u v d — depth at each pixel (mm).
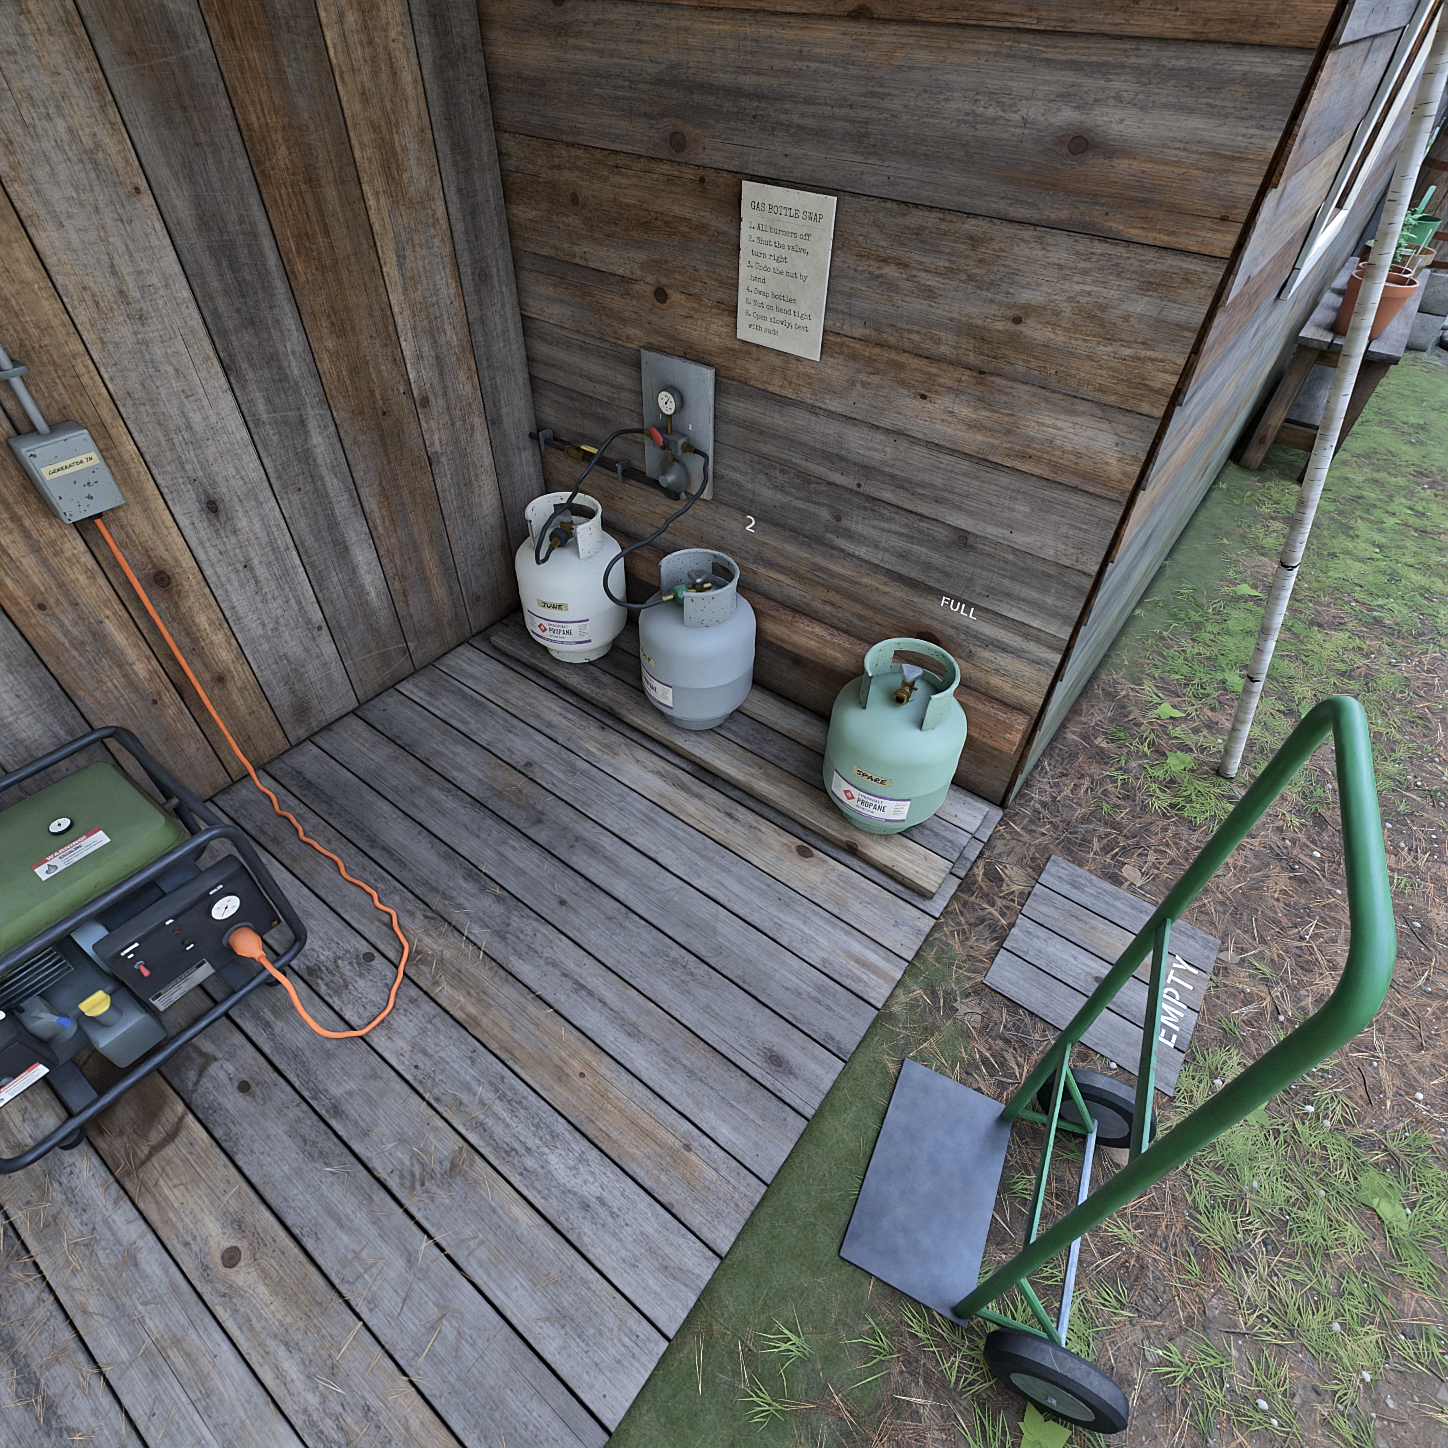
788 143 1485
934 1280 1321
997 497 1623
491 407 2205
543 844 1954
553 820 2009
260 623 1931
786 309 1668
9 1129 1455
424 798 2049
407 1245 1342
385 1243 1343
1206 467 2702
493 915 1806
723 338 1811
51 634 1582
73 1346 1234
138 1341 1240
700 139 1582
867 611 1995
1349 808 621
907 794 1772
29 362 1376
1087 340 1366
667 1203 1398
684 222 1709
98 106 1306
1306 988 1729
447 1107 1502
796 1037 1620
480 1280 1309
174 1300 1279
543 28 1660
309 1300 1283
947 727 1735
